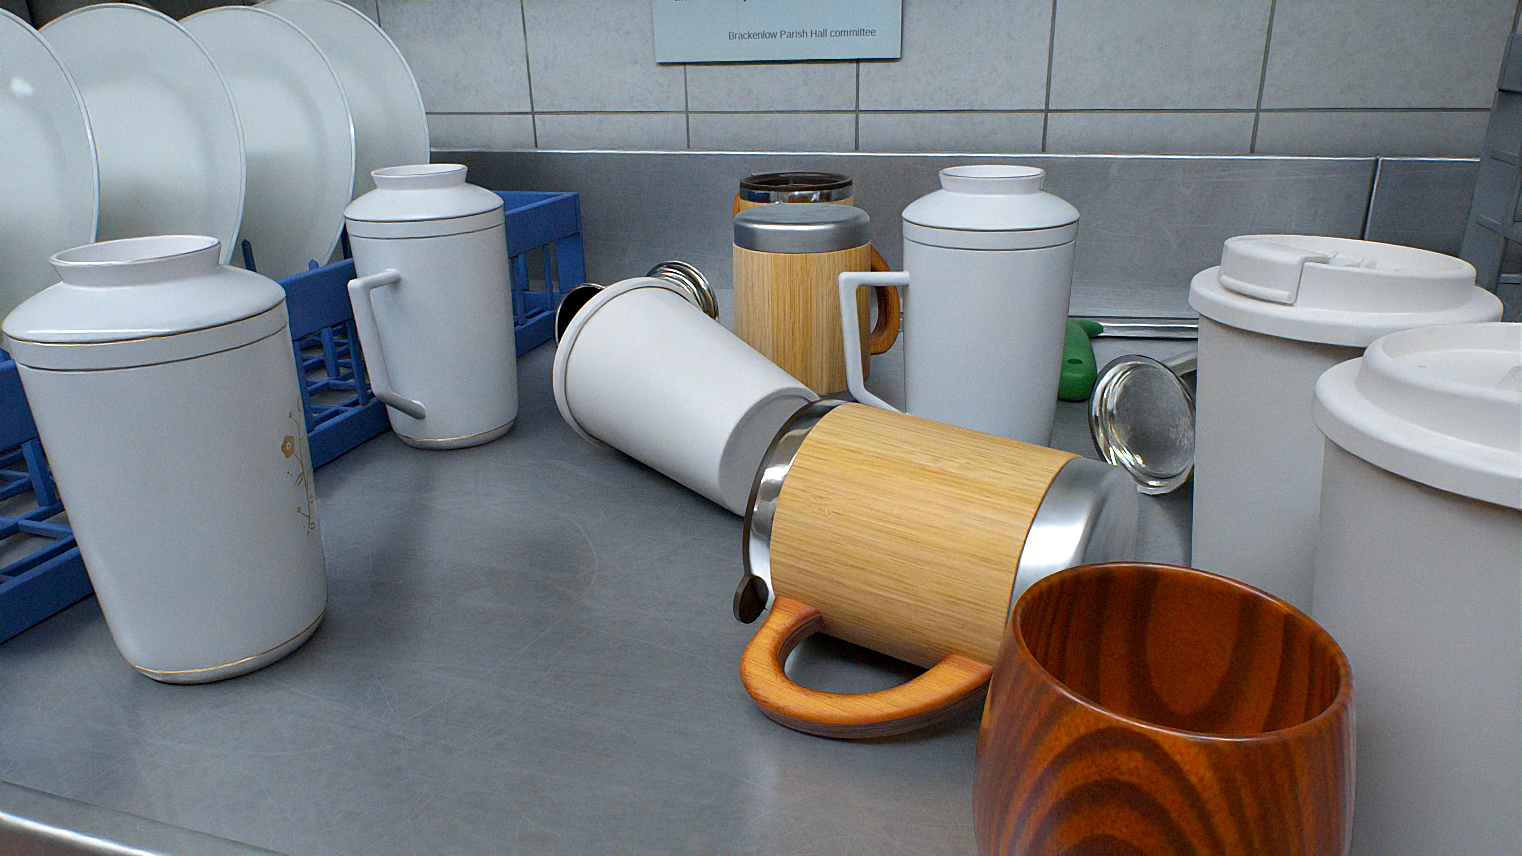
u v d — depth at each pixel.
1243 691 0.245
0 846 0.267
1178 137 0.754
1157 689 0.260
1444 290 0.308
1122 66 0.748
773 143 0.848
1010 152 0.783
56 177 0.554
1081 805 0.197
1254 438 0.340
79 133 0.536
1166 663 0.256
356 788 0.298
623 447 0.489
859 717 0.302
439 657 0.361
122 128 0.664
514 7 0.875
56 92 0.544
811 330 0.568
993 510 0.299
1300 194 0.728
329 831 0.281
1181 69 0.737
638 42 0.852
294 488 0.349
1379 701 0.242
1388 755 0.244
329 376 0.649
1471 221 0.599
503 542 0.444
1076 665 0.259
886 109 0.810
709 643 0.365
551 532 0.452
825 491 0.325
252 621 0.345
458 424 0.538
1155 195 0.758
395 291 0.507
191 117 0.645
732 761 0.305
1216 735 0.185
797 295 0.561
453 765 0.306
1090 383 0.587
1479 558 0.213
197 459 0.317
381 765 0.307
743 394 0.432
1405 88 0.700
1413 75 0.696
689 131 0.866
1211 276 0.363
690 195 0.869
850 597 0.321
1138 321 0.713
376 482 0.509
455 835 0.279
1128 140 0.765
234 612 0.339
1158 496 0.472
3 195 0.567
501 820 0.284
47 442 0.315
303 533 0.357
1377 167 0.709
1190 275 0.770
